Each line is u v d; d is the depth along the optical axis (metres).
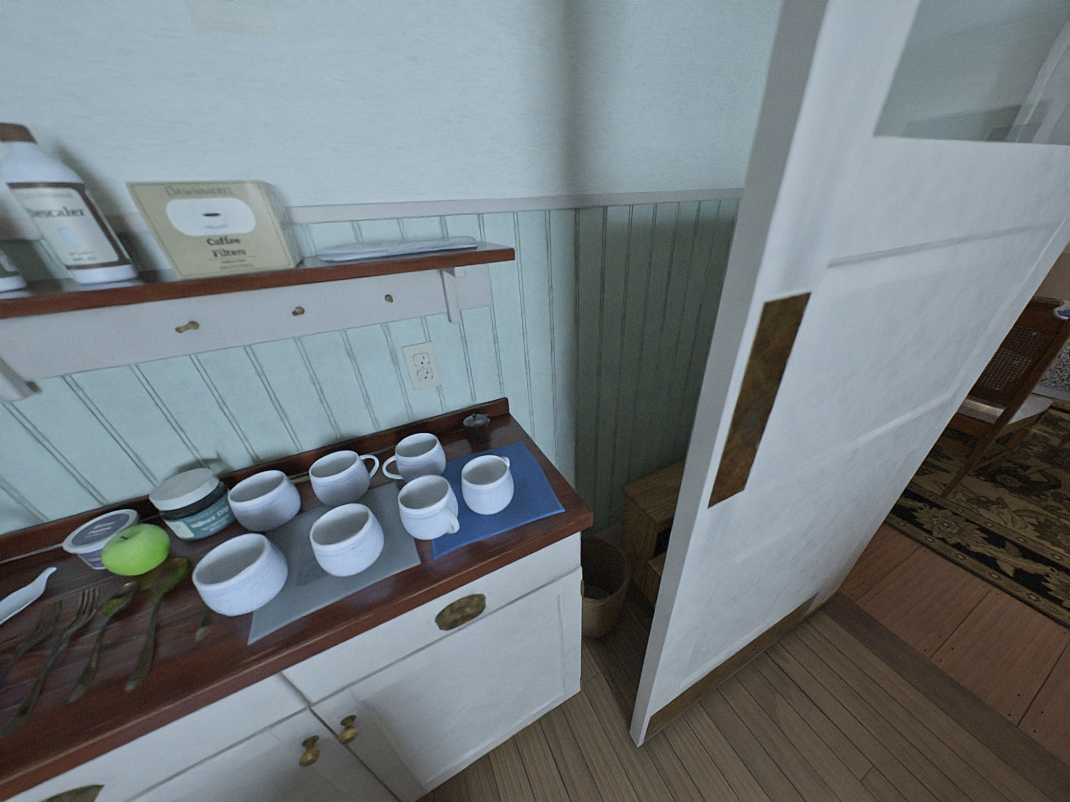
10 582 0.587
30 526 0.638
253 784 0.604
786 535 0.778
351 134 0.604
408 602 0.544
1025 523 1.673
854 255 0.405
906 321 0.557
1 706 0.436
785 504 0.675
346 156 0.613
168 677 0.456
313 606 0.529
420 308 0.762
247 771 0.583
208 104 0.518
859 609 1.373
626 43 0.737
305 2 0.518
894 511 1.765
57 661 0.478
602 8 0.690
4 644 0.501
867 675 1.188
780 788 0.971
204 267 0.473
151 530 0.588
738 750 1.040
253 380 0.696
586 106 0.755
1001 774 0.976
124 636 0.503
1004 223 0.548
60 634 0.500
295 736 0.586
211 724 0.495
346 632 0.512
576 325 0.996
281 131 0.564
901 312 0.535
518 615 0.739
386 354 0.791
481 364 0.911
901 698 1.130
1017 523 1.675
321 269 0.516
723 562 0.667
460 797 0.981
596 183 0.839
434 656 0.667
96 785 0.452
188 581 0.575
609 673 1.222
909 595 1.411
